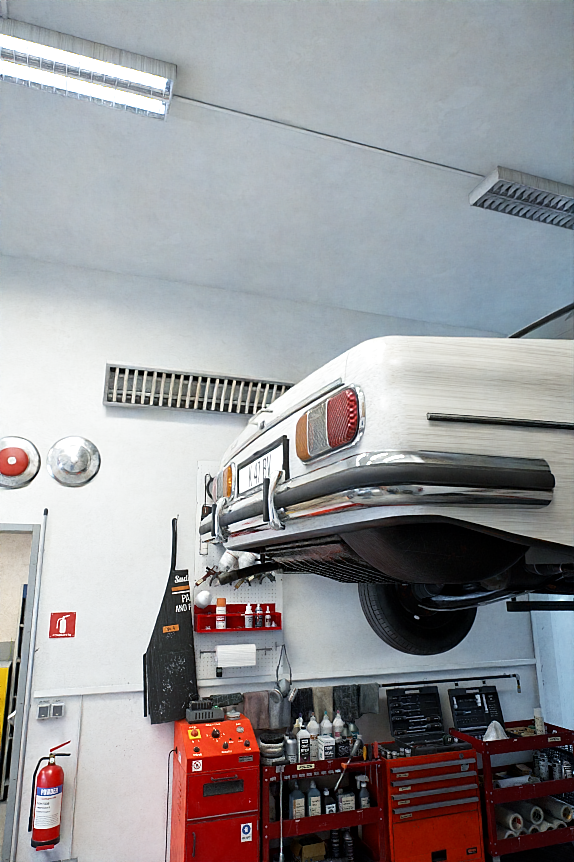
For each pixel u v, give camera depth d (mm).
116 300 4260
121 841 3494
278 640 4063
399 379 1410
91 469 3907
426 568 1540
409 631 2813
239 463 2332
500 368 1488
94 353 4117
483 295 4911
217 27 2729
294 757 3547
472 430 1412
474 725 4368
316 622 4207
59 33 2741
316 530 1744
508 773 4346
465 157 3587
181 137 3374
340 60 2908
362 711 4077
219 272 4400
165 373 4027
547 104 3187
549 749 4465
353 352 1556
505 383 1488
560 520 1431
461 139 3439
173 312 4388
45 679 3556
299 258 4337
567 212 3986
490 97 3138
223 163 3552
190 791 3281
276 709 3883
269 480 1747
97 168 3511
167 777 3655
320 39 2793
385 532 1514
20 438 3809
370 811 3609
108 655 3703
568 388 1546
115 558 3850
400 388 1404
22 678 3509
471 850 3775
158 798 3612
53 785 3302
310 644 4155
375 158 3590
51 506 3792
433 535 1556
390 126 3336
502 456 1376
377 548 1577
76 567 3758
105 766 3556
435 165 3631
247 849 3310
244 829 3329
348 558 1836
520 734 4365
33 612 3617
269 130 3360
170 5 2623
